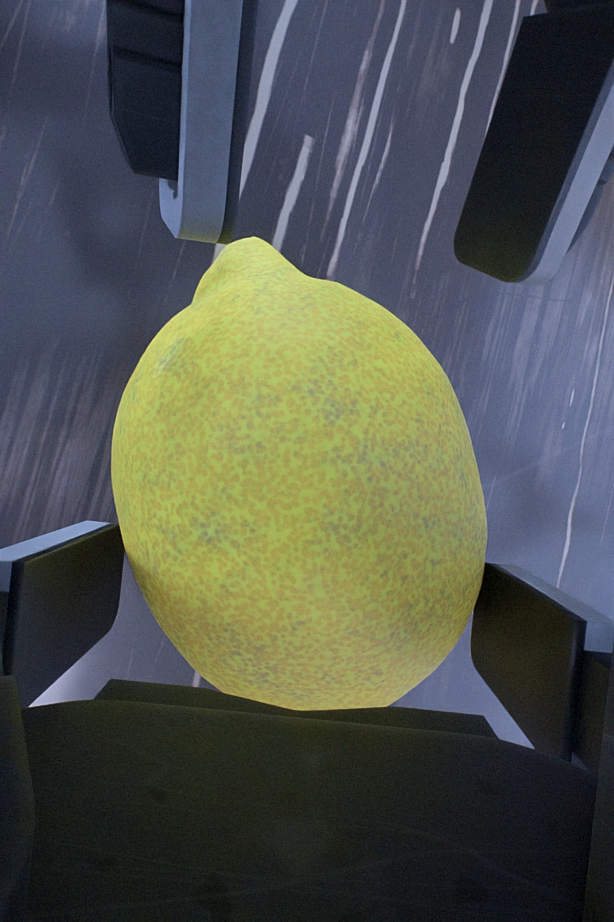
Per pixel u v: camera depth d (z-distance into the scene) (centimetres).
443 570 8.0
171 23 5.1
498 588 9.3
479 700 17.2
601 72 6.8
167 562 7.6
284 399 7.1
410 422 7.7
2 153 11.3
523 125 8.0
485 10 16.0
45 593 7.2
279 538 7.0
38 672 7.2
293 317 7.8
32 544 7.5
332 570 7.1
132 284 12.5
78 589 8.2
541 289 17.4
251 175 13.4
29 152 11.5
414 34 15.1
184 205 5.7
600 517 18.9
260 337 7.5
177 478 7.3
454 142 15.8
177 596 7.7
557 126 7.5
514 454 17.2
